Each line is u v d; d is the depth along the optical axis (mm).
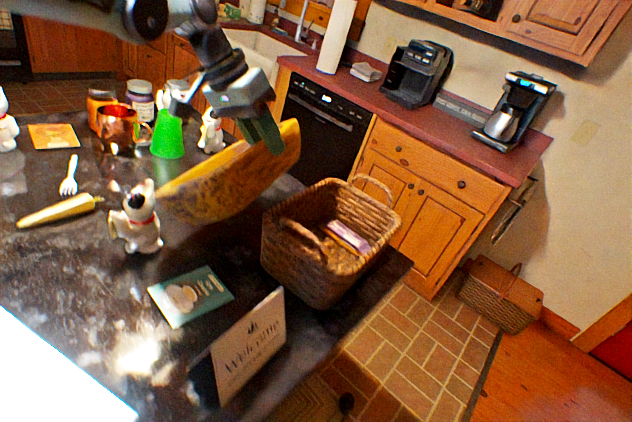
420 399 1574
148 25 351
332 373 1560
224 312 565
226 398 455
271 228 585
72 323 484
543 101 1687
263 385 488
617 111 1700
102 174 757
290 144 617
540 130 1918
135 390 439
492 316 2091
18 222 596
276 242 596
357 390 1528
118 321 505
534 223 2083
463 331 1983
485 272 2133
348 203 780
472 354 1866
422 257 1934
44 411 389
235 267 648
